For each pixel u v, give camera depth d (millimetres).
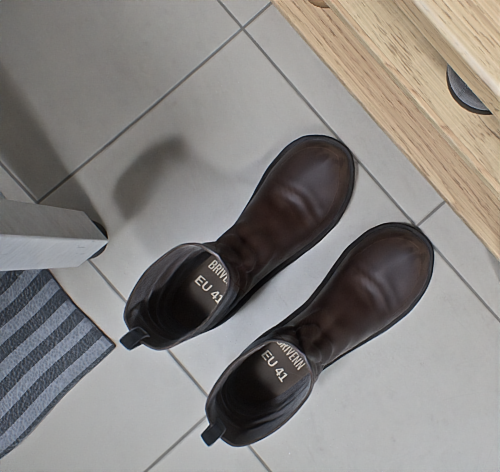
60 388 736
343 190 718
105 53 763
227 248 607
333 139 731
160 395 746
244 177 757
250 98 761
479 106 486
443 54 321
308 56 764
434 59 510
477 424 745
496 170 507
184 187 757
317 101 761
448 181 697
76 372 737
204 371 748
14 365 742
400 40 511
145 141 759
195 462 743
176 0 766
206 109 761
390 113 700
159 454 744
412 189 757
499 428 745
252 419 643
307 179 703
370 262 701
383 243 707
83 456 744
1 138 759
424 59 510
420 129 700
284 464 743
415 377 747
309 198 702
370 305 689
